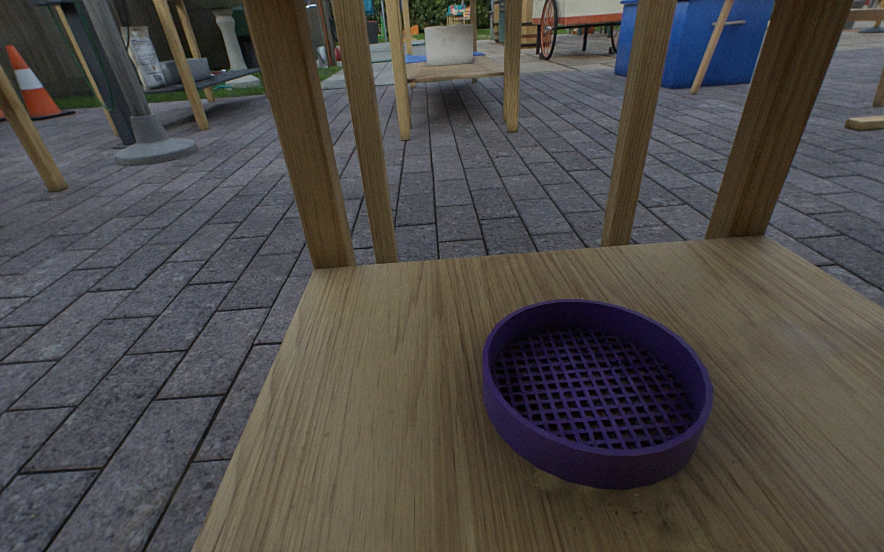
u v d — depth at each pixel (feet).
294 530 0.772
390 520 0.776
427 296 1.400
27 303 2.585
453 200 3.589
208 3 11.091
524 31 18.390
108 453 1.597
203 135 6.718
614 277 1.425
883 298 2.087
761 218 1.579
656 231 2.859
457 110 7.121
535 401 0.976
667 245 1.590
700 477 0.807
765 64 1.385
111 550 1.286
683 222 2.950
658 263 1.484
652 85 2.074
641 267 1.468
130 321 2.345
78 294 2.641
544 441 0.793
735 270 1.414
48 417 1.768
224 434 1.638
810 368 1.024
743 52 7.227
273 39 1.211
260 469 0.884
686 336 1.150
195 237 3.277
